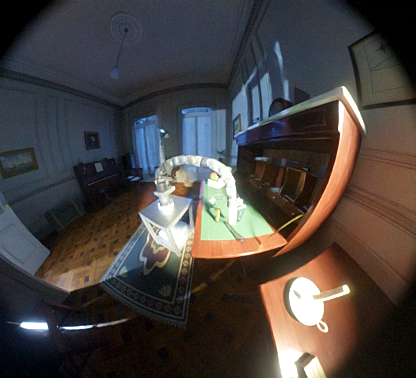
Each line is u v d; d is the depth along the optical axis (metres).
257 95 0.718
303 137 0.161
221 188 0.823
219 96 1.852
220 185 0.837
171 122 2.331
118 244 0.726
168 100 1.986
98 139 1.478
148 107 2.072
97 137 1.424
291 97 0.289
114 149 2.259
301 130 0.152
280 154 0.598
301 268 0.103
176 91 1.835
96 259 0.403
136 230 1.029
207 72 1.270
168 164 0.453
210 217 0.452
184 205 0.779
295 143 0.250
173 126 2.395
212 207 0.540
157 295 0.334
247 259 0.512
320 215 0.144
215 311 0.241
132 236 0.910
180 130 2.489
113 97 1.297
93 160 1.472
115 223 1.062
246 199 0.608
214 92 1.807
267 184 0.659
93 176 1.345
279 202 0.465
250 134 0.550
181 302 0.311
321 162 0.213
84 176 1.098
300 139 0.179
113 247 0.656
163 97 1.927
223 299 0.329
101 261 0.418
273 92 0.446
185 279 0.517
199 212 0.497
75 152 0.847
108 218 1.127
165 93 1.857
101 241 0.654
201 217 0.456
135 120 2.308
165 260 0.690
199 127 2.402
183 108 2.158
